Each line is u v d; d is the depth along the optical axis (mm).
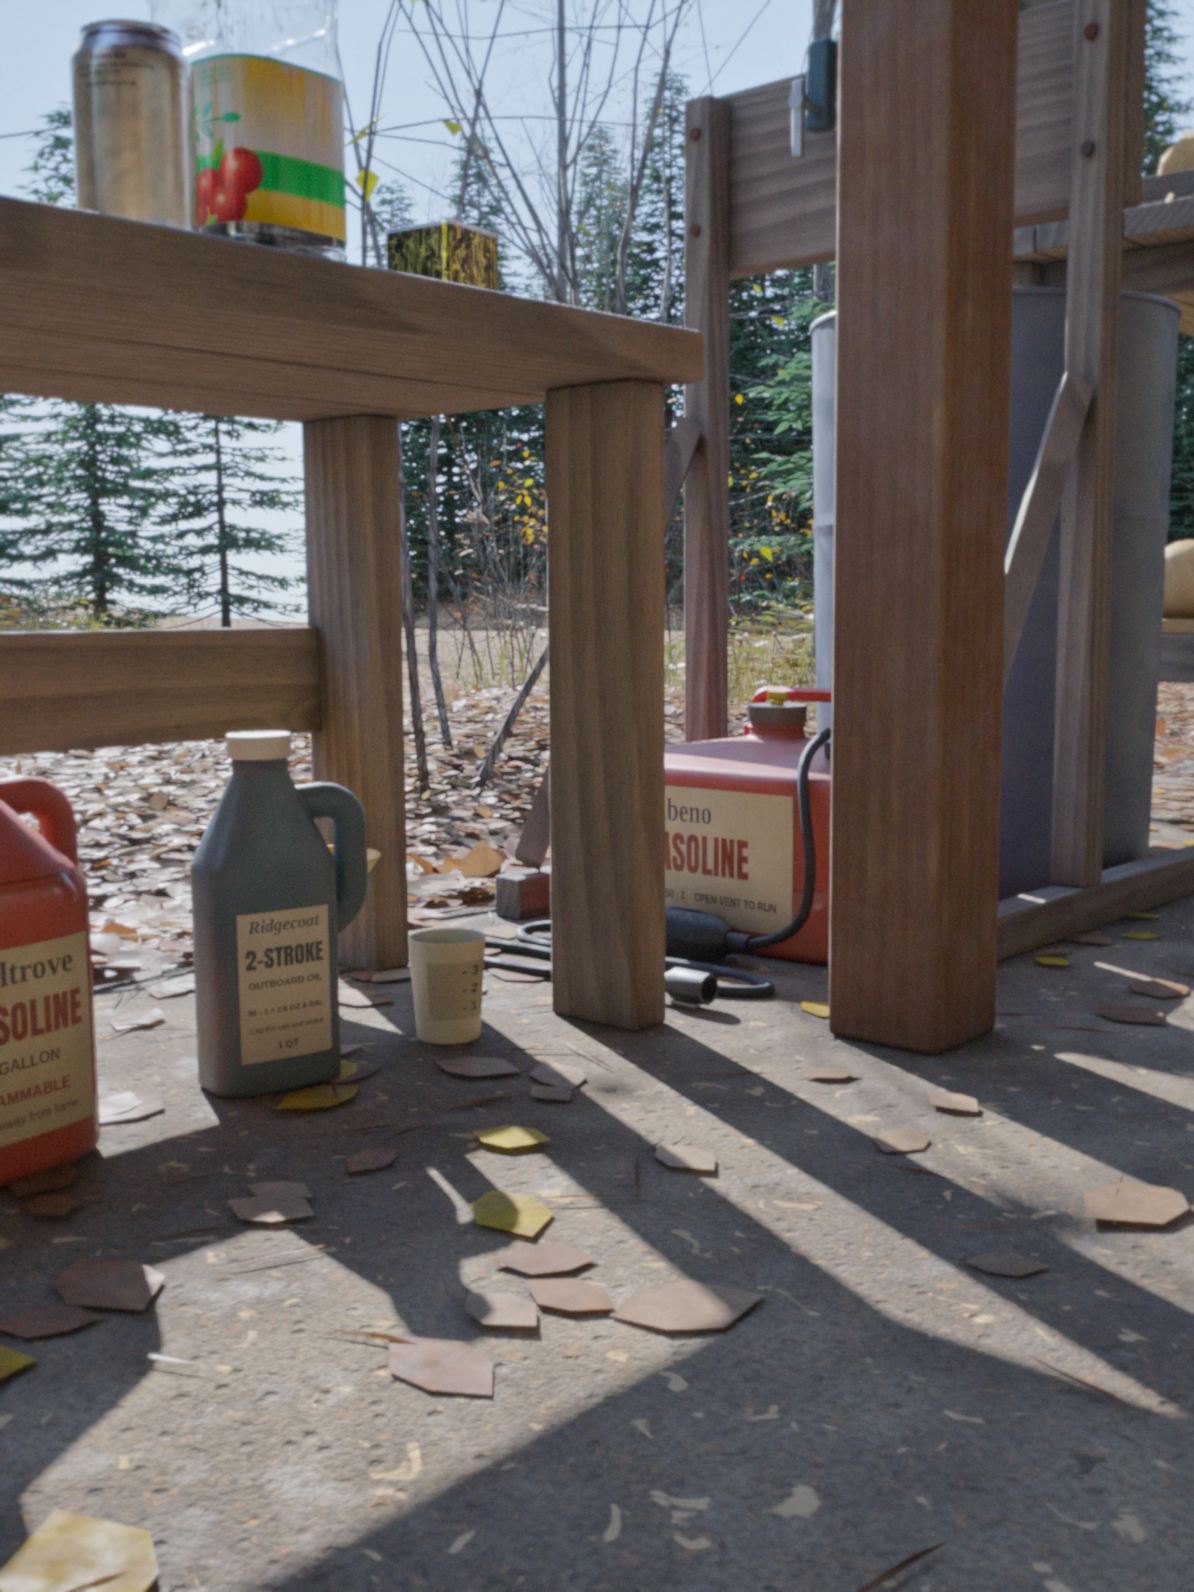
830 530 1729
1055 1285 723
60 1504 552
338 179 996
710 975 1218
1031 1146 909
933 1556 518
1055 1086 1021
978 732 1095
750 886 1396
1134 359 1603
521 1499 553
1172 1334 674
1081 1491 556
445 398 1205
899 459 1059
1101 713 1484
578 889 1180
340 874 1056
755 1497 553
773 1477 566
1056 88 1471
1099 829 1500
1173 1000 1239
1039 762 1630
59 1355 663
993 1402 618
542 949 1400
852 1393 626
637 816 1140
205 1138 932
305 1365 652
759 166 1700
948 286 1025
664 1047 1117
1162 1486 559
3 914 837
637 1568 513
